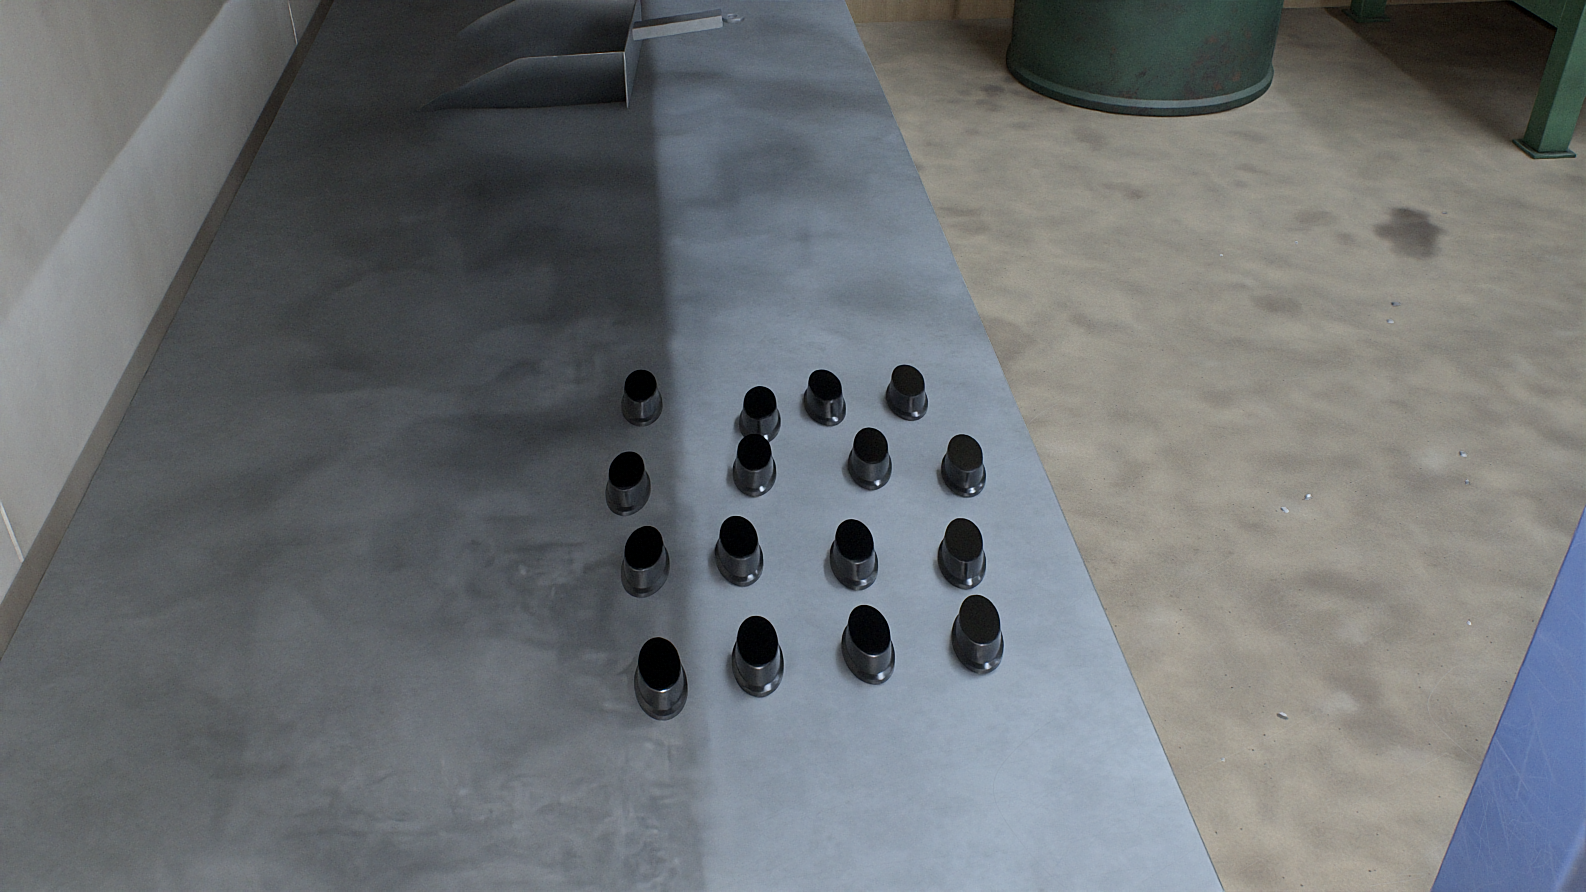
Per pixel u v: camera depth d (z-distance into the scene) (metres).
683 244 1.199
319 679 0.774
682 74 1.527
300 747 0.733
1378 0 2.231
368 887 0.662
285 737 0.739
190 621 0.812
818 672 0.778
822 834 0.687
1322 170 1.781
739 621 0.812
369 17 1.681
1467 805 0.378
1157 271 1.562
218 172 1.347
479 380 1.023
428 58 1.567
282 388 1.015
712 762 0.725
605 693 0.765
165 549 0.866
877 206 1.259
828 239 1.206
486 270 1.161
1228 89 1.928
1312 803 0.947
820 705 0.758
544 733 0.741
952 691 0.766
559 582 0.840
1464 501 1.219
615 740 0.737
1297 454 1.276
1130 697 0.762
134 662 0.785
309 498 0.908
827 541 0.872
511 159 1.343
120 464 0.939
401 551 0.864
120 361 1.077
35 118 0.953
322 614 0.817
